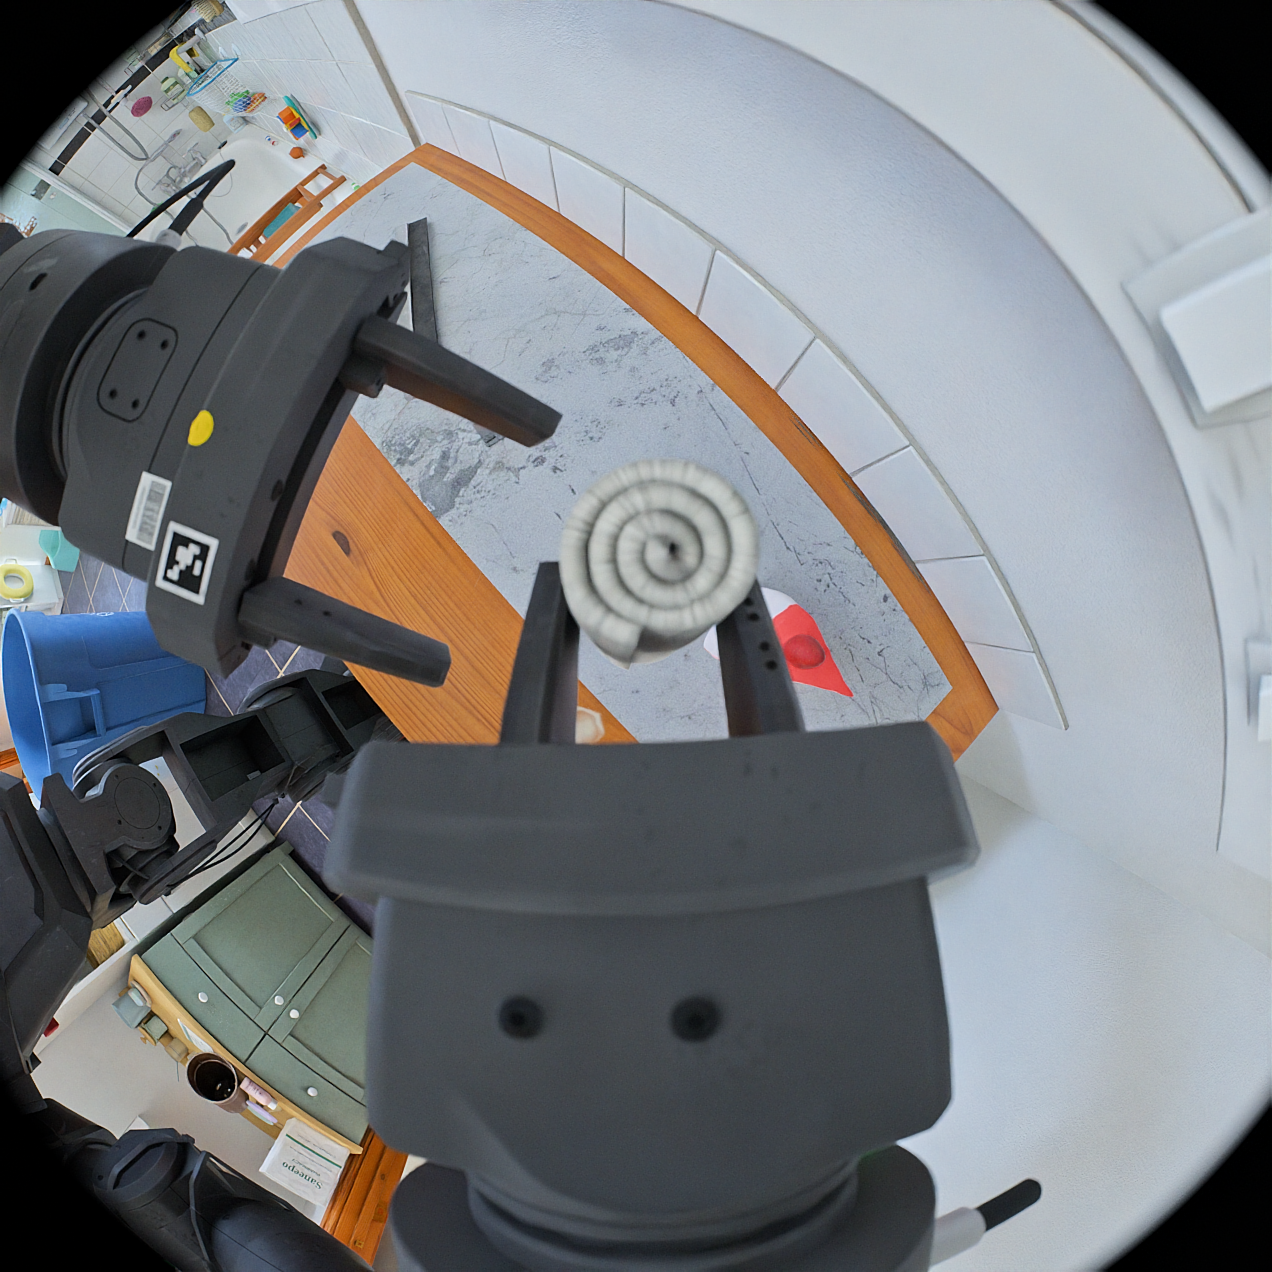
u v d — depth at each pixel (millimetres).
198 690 1156
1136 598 159
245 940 820
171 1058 398
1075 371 119
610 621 75
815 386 302
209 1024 500
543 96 174
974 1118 187
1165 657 151
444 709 374
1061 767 336
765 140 138
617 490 74
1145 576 145
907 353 210
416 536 359
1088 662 231
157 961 495
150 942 575
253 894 970
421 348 89
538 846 54
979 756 531
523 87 169
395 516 357
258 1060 537
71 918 107
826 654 310
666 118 156
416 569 362
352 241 70
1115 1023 151
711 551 76
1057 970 261
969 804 577
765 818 56
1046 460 173
